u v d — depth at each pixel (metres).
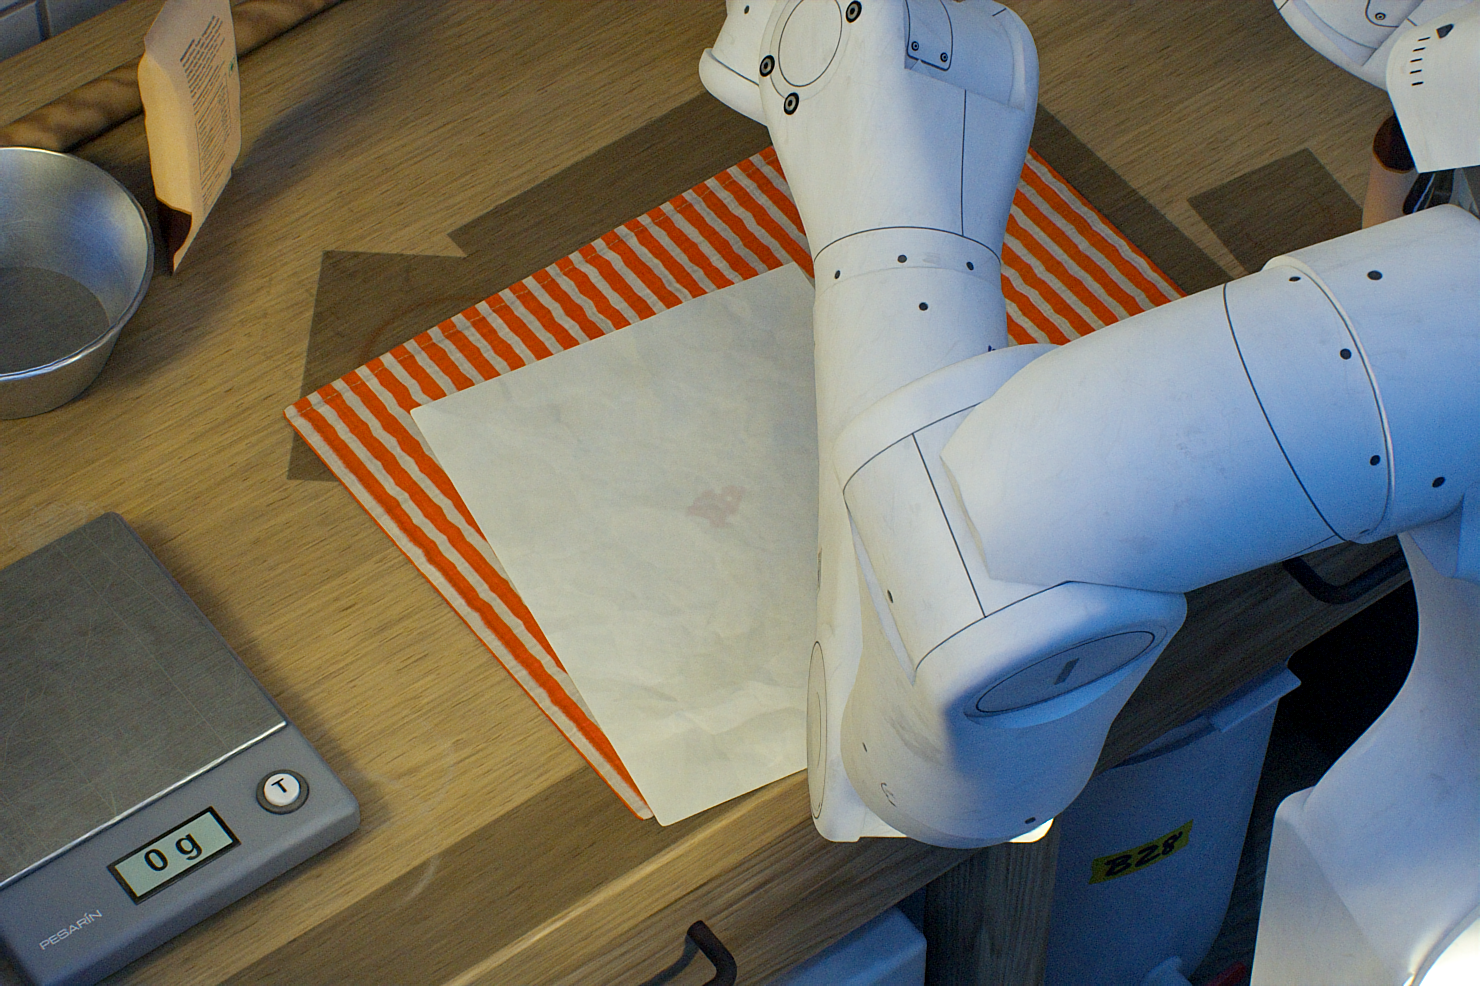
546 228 2.274
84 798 2.016
